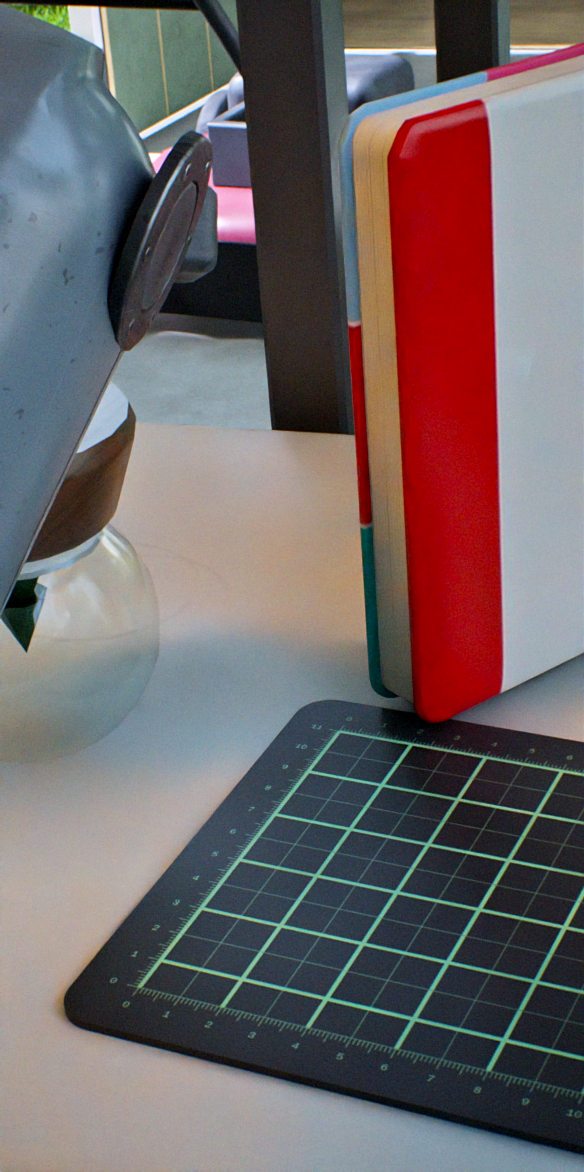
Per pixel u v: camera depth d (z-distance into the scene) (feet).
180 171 1.233
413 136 1.943
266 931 1.953
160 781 2.210
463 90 2.059
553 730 2.246
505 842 2.053
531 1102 1.725
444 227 2.000
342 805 2.129
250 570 2.624
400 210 1.966
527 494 2.204
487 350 2.093
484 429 2.129
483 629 2.233
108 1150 1.723
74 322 1.225
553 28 15.025
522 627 2.272
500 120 2.002
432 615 2.179
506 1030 1.807
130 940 1.955
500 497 2.179
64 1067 1.818
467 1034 1.805
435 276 2.015
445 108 1.969
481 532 2.179
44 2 8.386
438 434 2.091
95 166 1.217
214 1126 1.740
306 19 2.769
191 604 2.555
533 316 2.118
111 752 2.268
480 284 2.056
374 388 2.106
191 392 9.476
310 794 2.151
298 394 3.040
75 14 15.389
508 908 1.959
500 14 3.794
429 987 1.865
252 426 9.088
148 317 1.318
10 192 1.186
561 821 2.078
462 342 2.067
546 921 1.937
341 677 2.376
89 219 1.212
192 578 2.616
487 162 2.006
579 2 15.686
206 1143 1.723
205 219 1.374
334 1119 1.738
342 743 2.233
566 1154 1.683
